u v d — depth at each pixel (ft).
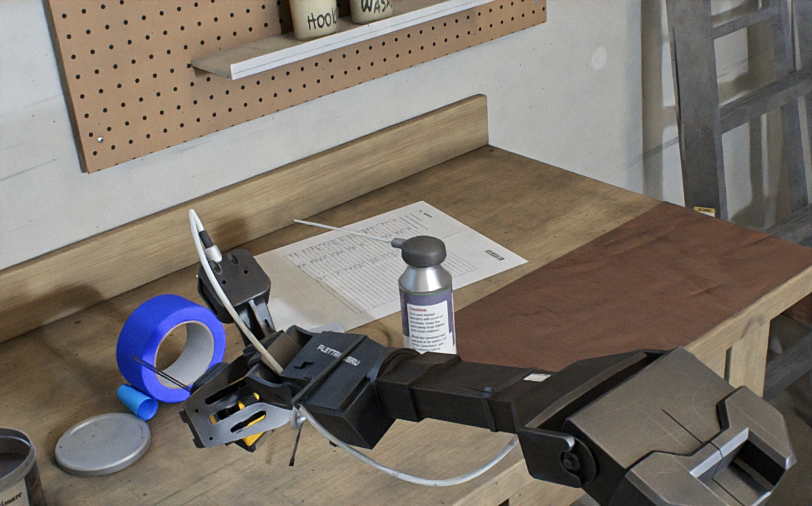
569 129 6.601
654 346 4.067
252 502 3.430
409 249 3.702
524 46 6.099
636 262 4.670
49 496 3.529
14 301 4.419
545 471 1.724
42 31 4.225
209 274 2.553
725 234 4.843
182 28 4.544
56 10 4.159
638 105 6.997
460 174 5.682
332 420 2.270
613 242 4.853
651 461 1.606
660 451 1.629
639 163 7.208
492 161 5.810
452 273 4.701
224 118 4.823
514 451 3.567
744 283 4.442
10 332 4.450
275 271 4.836
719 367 4.603
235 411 2.832
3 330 4.426
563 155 6.641
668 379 1.760
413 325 3.798
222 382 2.786
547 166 5.695
